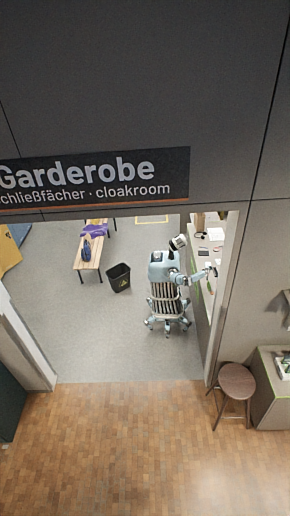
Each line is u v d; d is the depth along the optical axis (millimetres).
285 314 2171
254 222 1590
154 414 2910
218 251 3495
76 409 3007
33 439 2813
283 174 1394
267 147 1305
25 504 2425
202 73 1110
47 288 4484
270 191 1458
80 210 1542
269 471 2476
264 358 2383
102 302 4166
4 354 2606
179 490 2421
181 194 1467
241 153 1324
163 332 3679
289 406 2263
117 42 1045
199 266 3312
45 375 2977
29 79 1126
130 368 3324
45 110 1203
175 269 2926
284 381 2222
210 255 3452
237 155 1331
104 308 4073
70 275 4685
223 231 3823
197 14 991
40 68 1101
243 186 1440
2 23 1010
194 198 1488
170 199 1488
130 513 2330
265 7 978
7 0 969
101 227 4865
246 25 1010
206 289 3020
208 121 1230
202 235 3691
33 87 1145
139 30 1021
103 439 2767
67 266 4873
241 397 2299
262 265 1818
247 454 2584
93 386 3188
